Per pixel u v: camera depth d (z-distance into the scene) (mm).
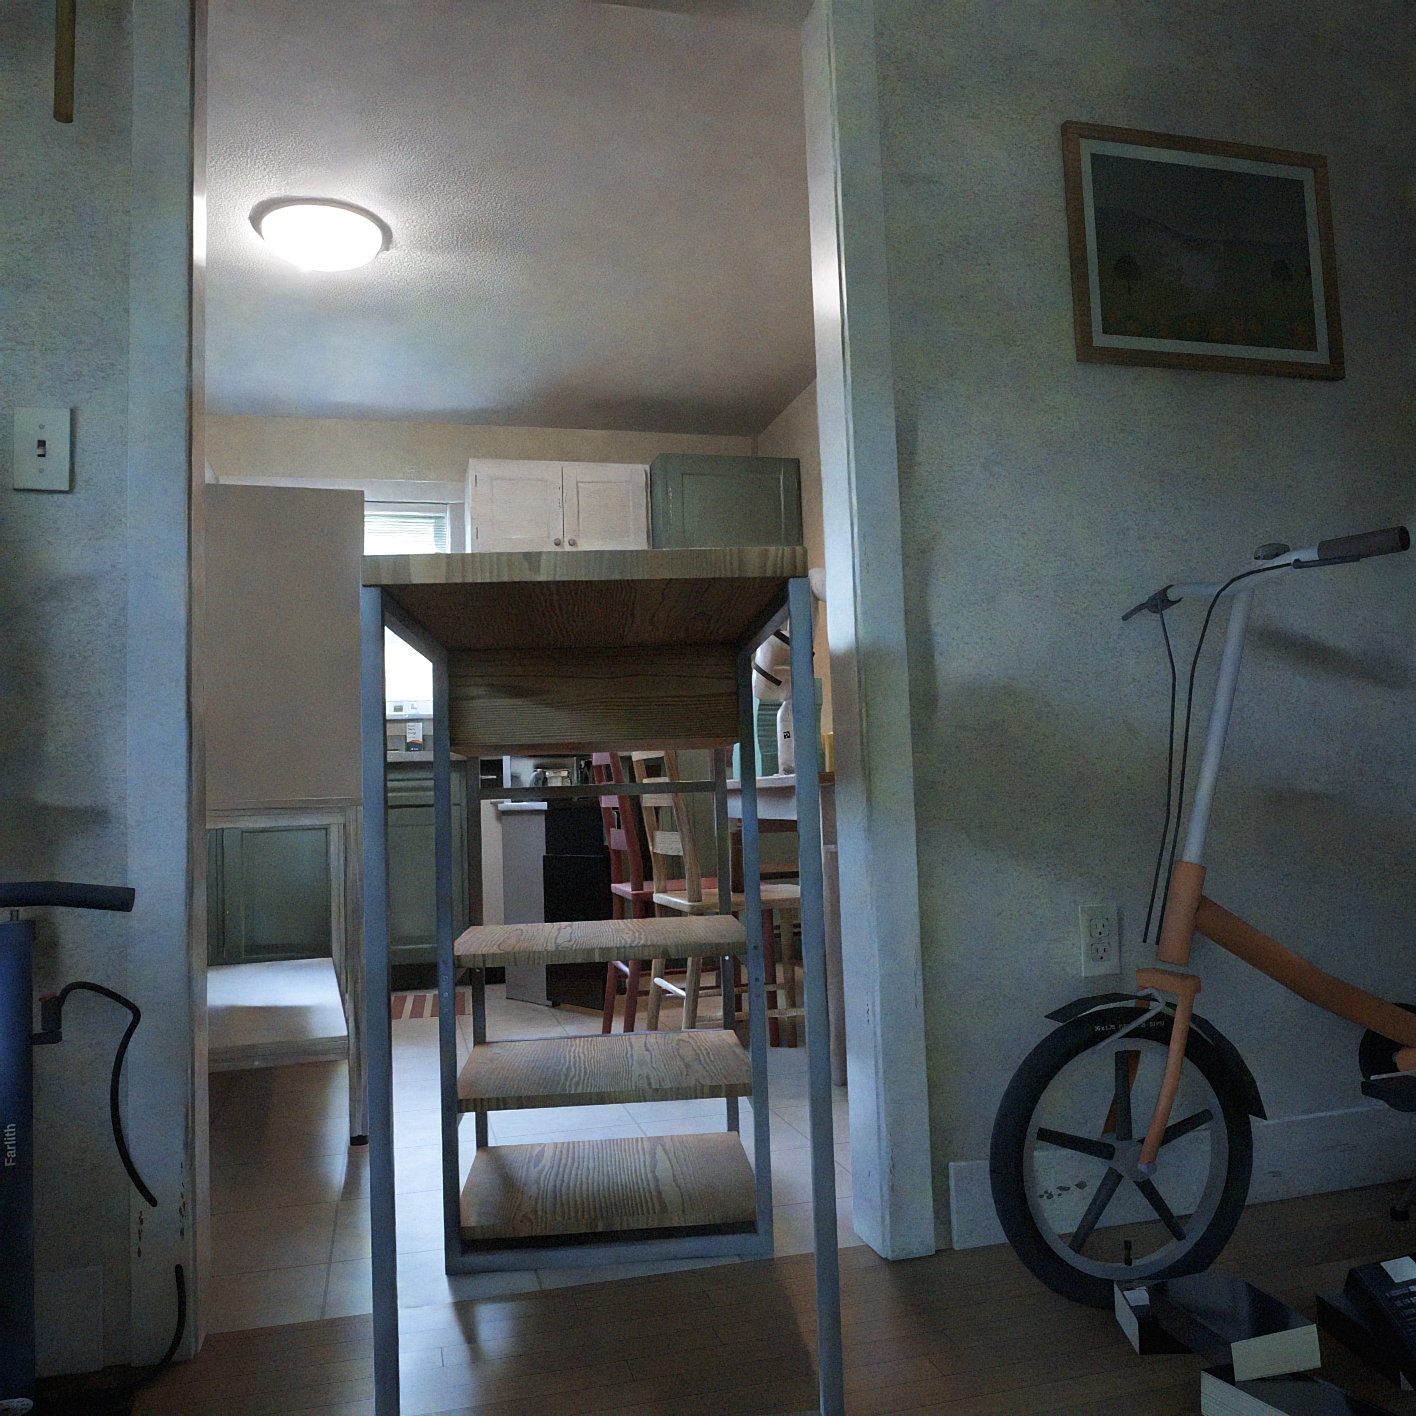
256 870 4411
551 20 2584
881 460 1886
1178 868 1660
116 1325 1525
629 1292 1704
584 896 3942
